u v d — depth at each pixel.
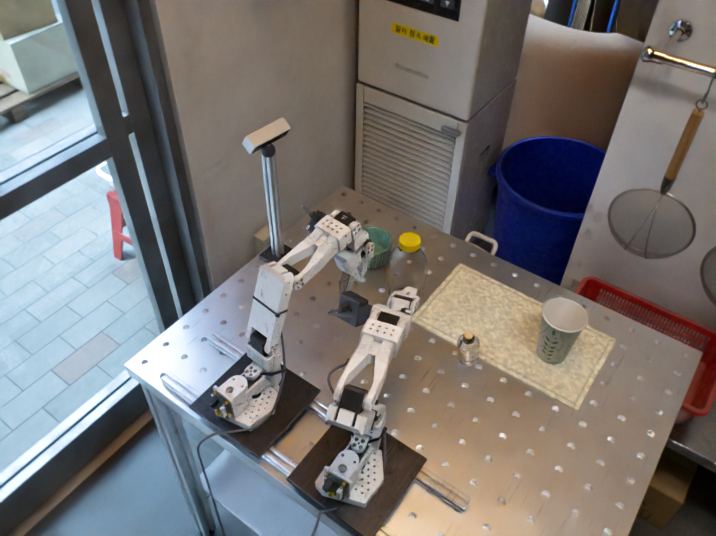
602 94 2.301
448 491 0.972
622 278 1.663
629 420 1.084
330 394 1.115
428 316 1.241
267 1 1.571
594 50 2.208
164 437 1.323
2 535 1.645
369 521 0.928
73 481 1.772
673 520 1.715
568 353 1.180
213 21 1.455
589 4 3.245
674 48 1.273
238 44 1.552
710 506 1.744
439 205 2.095
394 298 0.968
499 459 1.029
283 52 1.704
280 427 1.037
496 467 1.019
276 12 1.615
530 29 2.210
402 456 1.003
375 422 0.865
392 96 1.945
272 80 1.715
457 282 1.308
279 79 1.738
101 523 1.692
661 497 1.616
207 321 1.231
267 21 1.602
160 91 1.440
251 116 1.707
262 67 1.660
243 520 1.469
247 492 1.518
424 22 1.727
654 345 1.201
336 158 2.168
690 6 1.214
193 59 1.454
